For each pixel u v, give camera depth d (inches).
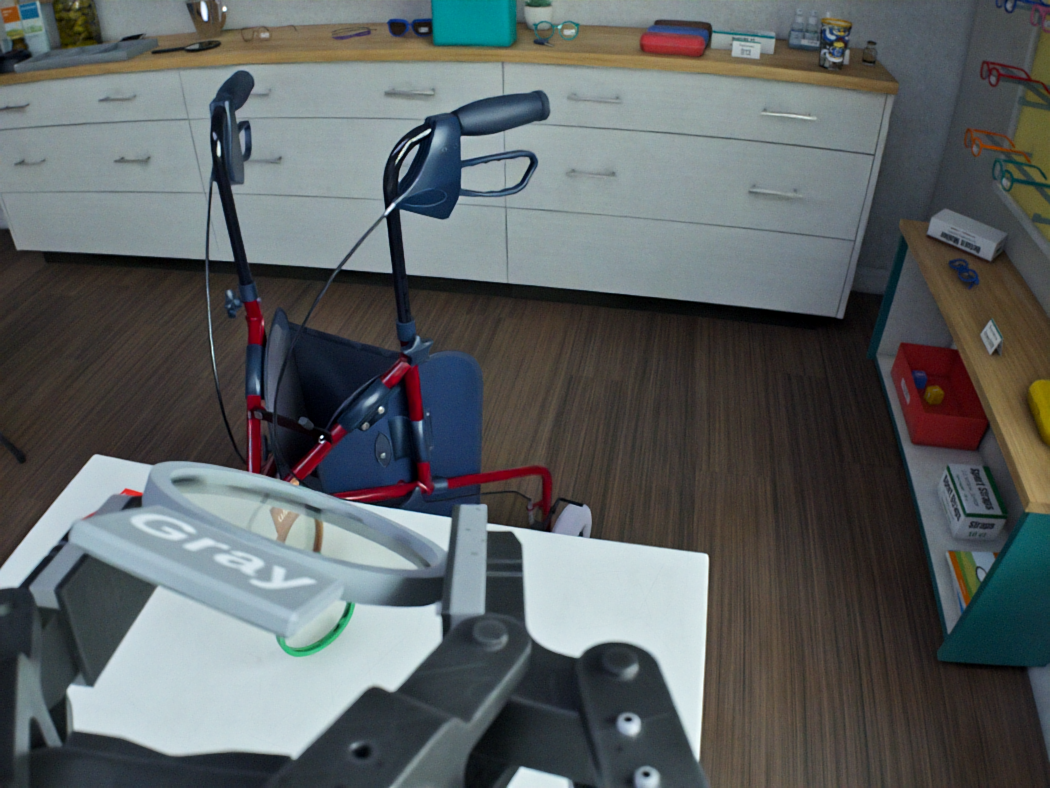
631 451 70.94
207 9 83.07
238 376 81.50
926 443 65.61
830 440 71.55
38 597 4.40
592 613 21.71
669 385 79.08
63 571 4.57
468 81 74.97
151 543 3.87
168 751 17.89
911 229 67.06
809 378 79.73
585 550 23.67
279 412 44.59
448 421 45.36
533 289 92.40
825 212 75.25
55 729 4.11
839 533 61.88
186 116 83.54
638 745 3.41
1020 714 46.53
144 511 4.42
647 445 71.58
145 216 93.79
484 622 4.21
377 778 2.96
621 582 22.61
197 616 21.52
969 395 67.86
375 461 43.49
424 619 21.61
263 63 77.78
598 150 76.73
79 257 104.81
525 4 82.57
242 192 88.59
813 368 81.20
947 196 80.14
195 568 3.76
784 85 68.44
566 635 21.11
